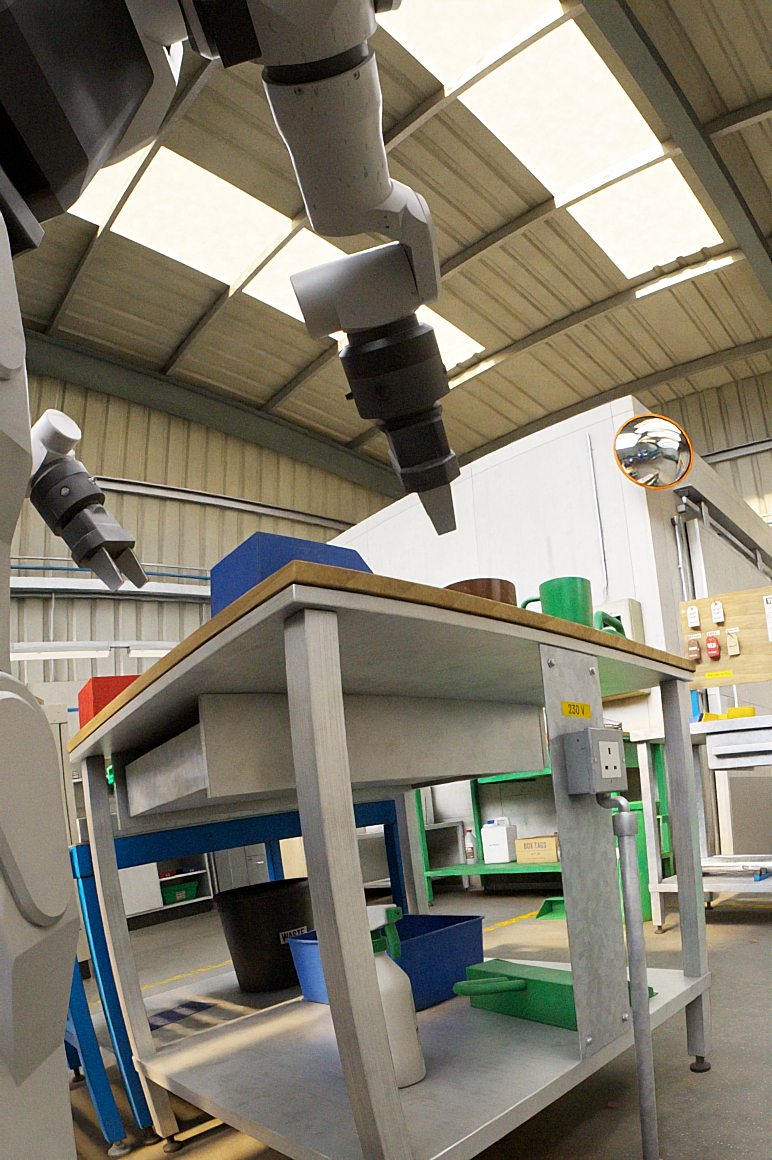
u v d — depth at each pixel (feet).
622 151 9.191
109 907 3.258
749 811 14.275
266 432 18.856
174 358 14.231
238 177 8.389
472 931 4.328
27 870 0.951
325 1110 2.666
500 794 14.346
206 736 2.456
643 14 5.389
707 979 4.193
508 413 21.417
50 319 10.787
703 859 8.878
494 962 4.003
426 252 1.075
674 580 11.802
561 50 6.310
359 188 0.822
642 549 11.164
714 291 14.369
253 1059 3.347
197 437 17.085
